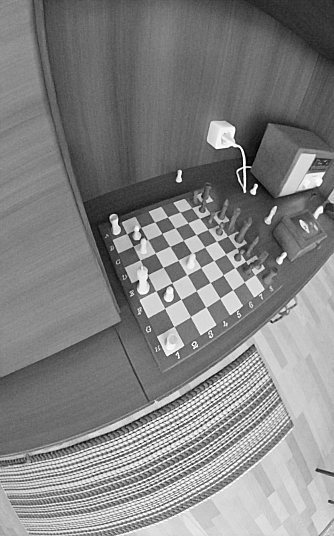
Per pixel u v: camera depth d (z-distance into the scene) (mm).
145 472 715
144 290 335
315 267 415
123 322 334
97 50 200
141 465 734
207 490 663
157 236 400
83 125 309
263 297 351
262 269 380
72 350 304
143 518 567
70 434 238
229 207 480
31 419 237
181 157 503
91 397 272
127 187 491
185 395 923
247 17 191
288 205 515
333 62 248
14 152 63
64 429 240
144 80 287
